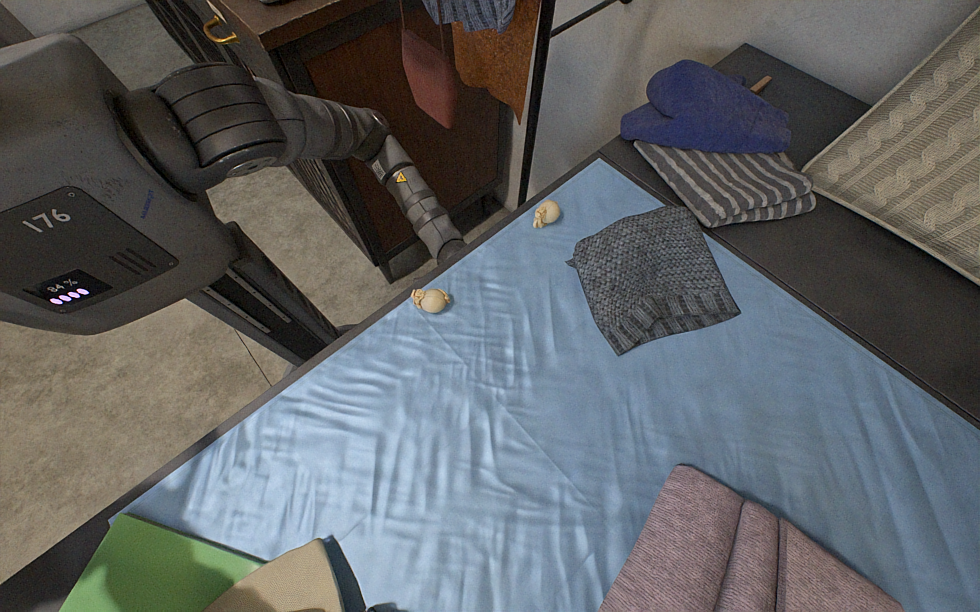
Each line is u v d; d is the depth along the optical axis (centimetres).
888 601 28.1
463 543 35.7
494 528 36.2
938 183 44.7
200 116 33.8
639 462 38.7
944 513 36.6
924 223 46.9
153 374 145.2
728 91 52.1
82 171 30.8
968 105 42.4
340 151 52.6
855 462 38.6
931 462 38.6
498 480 38.0
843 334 44.7
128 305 42.2
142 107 32.5
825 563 28.5
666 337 44.6
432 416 40.7
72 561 35.2
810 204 51.0
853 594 27.8
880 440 39.5
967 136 42.6
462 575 34.6
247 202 181.6
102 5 245.0
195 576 33.8
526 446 39.4
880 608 27.7
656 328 44.3
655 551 31.4
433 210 60.1
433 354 43.7
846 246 50.2
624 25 85.7
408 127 104.4
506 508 36.9
